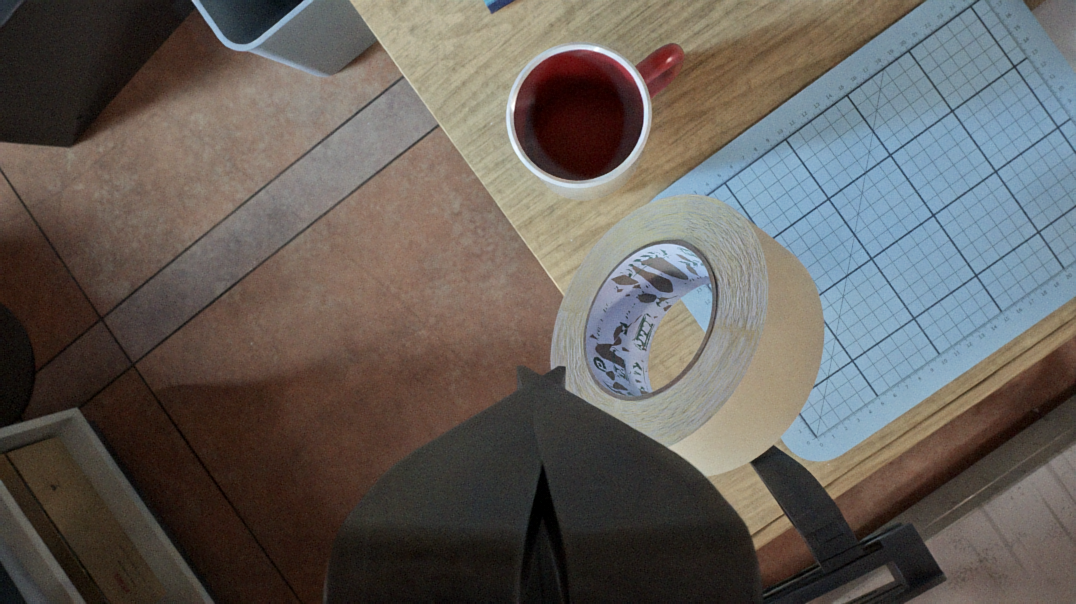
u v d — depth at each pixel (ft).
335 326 4.602
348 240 4.564
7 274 4.813
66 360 4.802
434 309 4.533
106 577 4.137
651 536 0.232
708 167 1.562
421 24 1.617
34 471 4.158
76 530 4.159
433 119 4.471
